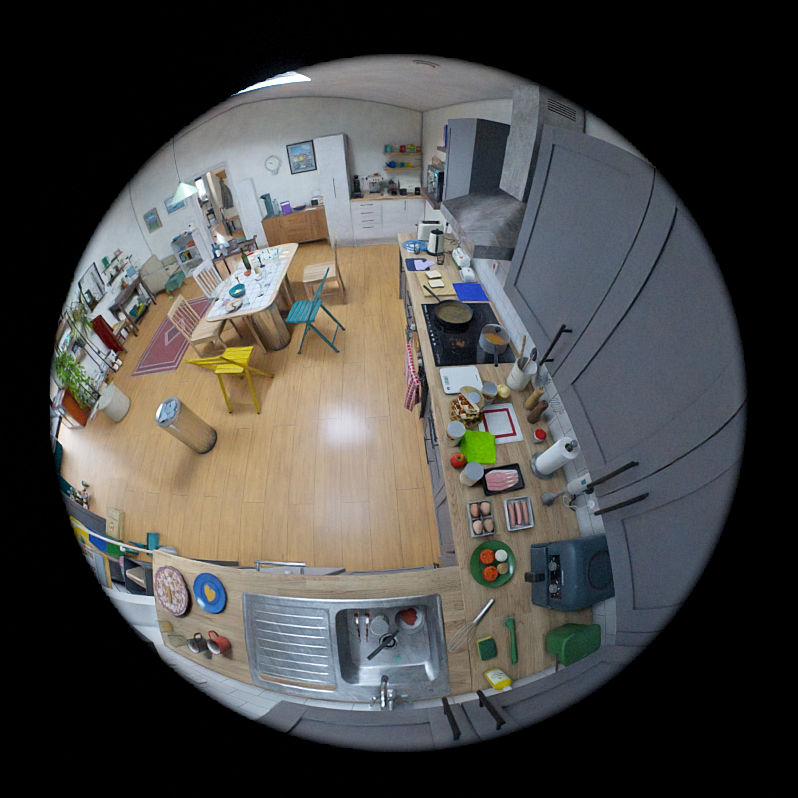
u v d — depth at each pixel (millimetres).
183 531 1687
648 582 301
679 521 267
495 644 721
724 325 160
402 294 2951
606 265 427
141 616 641
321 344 2810
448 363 1458
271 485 1972
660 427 349
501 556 883
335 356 2709
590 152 308
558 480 1088
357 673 729
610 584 569
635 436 419
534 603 780
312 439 2201
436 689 615
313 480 2006
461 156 1072
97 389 2321
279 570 1191
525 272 799
